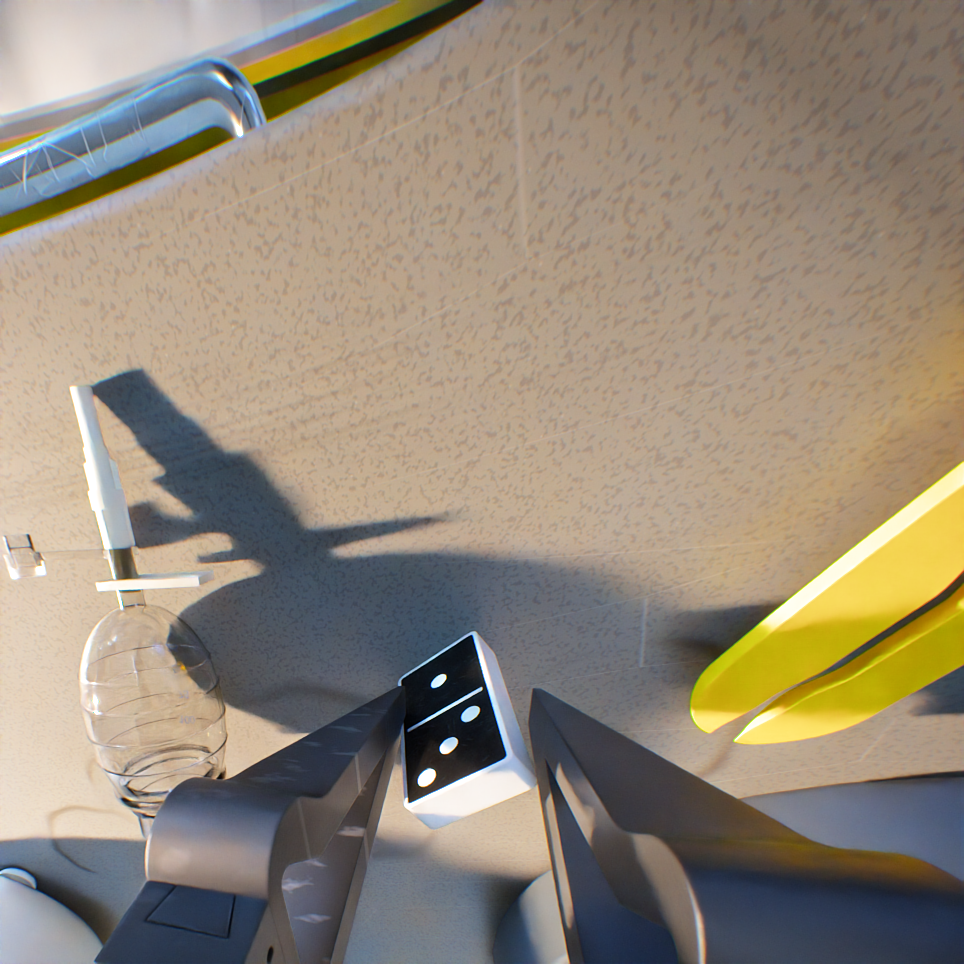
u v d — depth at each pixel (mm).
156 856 71
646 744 151
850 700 122
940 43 79
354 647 143
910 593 107
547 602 128
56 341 107
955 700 133
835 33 79
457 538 120
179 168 91
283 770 91
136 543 132
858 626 111
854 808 138
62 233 98
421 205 89
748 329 95
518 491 113
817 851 54
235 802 71
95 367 109
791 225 88
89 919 267
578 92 82
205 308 100
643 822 69
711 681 123
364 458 112
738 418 102
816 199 86
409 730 126
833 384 98
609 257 91
